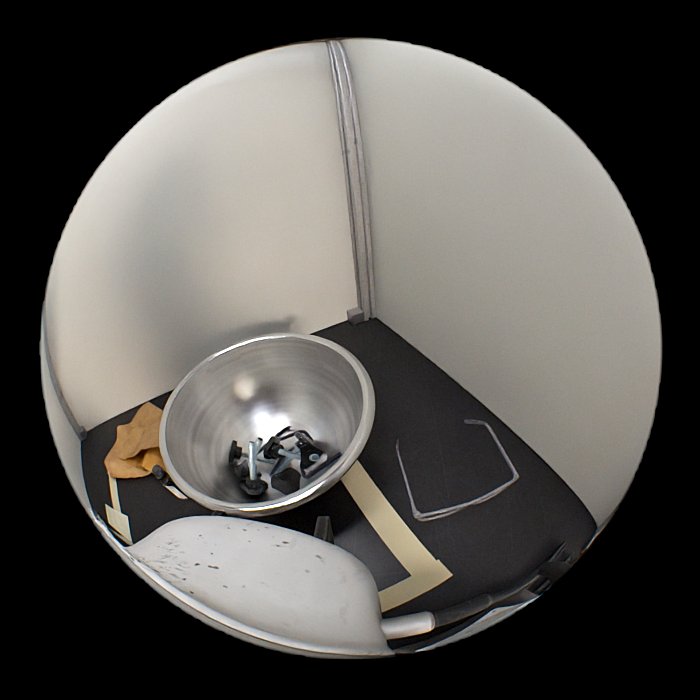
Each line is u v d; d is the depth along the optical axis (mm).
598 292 165
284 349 395
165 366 466
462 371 429
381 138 352
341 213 497
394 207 419
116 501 242
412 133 291
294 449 364
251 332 537
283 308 547
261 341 389
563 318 224
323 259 534
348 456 227
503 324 317
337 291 589
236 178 364
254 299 505
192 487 200
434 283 415
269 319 544
